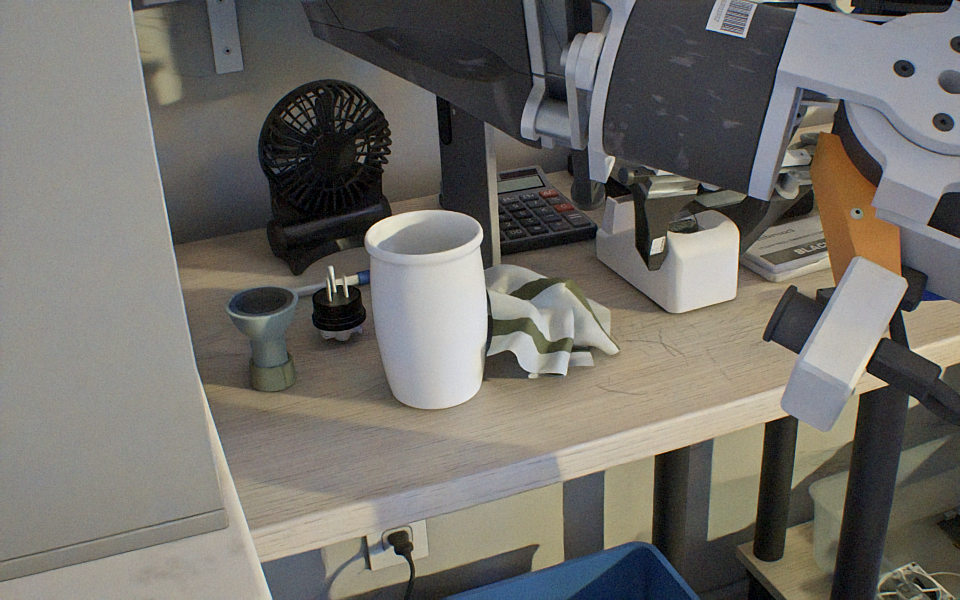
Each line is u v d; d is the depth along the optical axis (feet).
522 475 2.232
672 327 2.674
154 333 0.527
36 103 0.463
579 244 3.138
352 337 2.719
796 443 4.736
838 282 1.014
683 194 2.499
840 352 0.893
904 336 0.996
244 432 2.362
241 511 0.608
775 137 0.986
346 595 4.184
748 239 2.735
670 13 1.012
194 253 3.237
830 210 1.010
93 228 0.495
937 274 0.982
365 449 2.284
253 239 3.304
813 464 4.835
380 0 1.091
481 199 2.754
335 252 3.176
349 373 2.564
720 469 4.627
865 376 2.484
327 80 3.007
